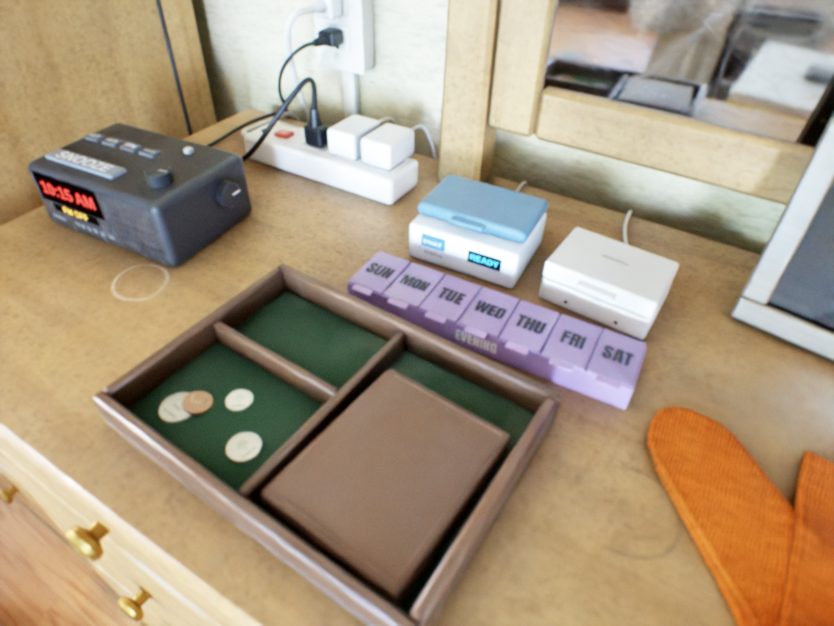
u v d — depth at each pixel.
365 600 0.246
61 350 0.396
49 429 0.343
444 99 0.536
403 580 0.256
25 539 1.103
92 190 0.453
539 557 0.291
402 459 0.305
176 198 0.444
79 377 0.377
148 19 0.654
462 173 0.574
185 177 0.462
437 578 0.254
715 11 0.395
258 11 0.697
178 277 0.463
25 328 0.412
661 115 0.453
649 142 0.467
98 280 0.458
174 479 0.320
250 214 0.541
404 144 0.552
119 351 0.397
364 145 0.543
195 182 0.460
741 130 0.432
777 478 0.329
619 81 0.459
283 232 0.518
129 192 0.442
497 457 0.311
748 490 0.315
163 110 0.719
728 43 0.402
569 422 0.359
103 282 0.456
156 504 0.308
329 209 0.551
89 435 0.341
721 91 0.423
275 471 0.306
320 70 0.701
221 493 0.284
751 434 0.354
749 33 0.392
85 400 0.362
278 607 0.268
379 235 0.518
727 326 0.433
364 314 0.401
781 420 0.363
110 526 0.304
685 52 0.421
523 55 0.480
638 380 0.388
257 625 0.262
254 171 0.608
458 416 0.330
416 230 0.470
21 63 0.550
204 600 0.279
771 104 0.410
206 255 0.488
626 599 0.275
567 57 0.469
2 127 0.557
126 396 0.344
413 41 0.613
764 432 0.355
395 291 0.419
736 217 0.542
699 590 0.278
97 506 0.307
